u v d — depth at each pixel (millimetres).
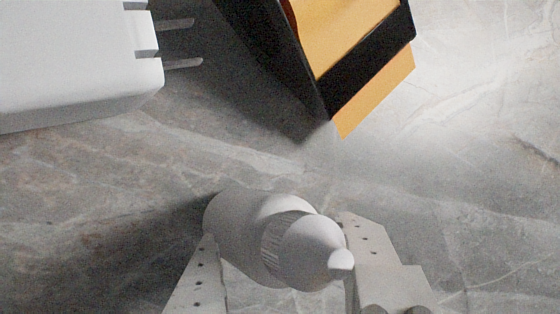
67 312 170
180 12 189
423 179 246
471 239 261
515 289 277
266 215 140
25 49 107
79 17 112
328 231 125
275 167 208
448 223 254
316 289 128
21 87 107
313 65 180
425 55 247
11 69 106
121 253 179
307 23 170
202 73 193
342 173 223
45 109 115
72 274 171
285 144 210
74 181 171
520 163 279
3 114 109
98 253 175
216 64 196
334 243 119
